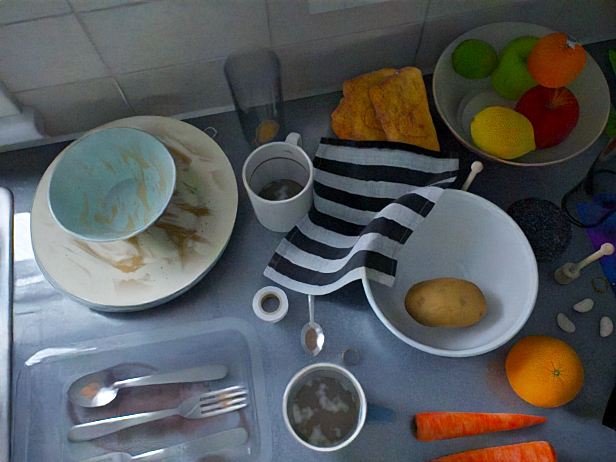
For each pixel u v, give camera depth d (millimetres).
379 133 637
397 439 559
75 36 557
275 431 563
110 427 553
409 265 627
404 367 587
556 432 559
